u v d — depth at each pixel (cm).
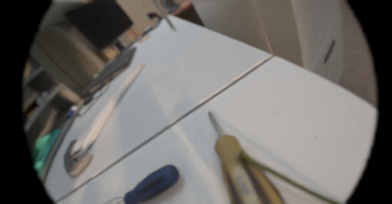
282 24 41.2
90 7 107.1
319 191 9.1
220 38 35.6
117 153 25.4
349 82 82.0
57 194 27.4
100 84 68.4
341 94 12.5
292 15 37.1
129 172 20.5
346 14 120.0
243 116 16.9
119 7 135.6
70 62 118.0
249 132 15.2
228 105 19.3
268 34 47.1
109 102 41.5
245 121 16.3
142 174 18.9
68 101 71.1
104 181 22.0
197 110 21.9
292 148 12.0
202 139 17.8
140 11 184.2
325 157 10.2
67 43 126.8
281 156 12.1
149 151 21.3
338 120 11.3
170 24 74.5
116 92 45.8
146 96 35.3
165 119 24.7
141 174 19.0
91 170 26.2
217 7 52.0
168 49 53.7
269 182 9.4
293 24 38.8
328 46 57.8
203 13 59.1
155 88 35.7
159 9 69.9
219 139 13.6
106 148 28.7
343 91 12.5
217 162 14.8
